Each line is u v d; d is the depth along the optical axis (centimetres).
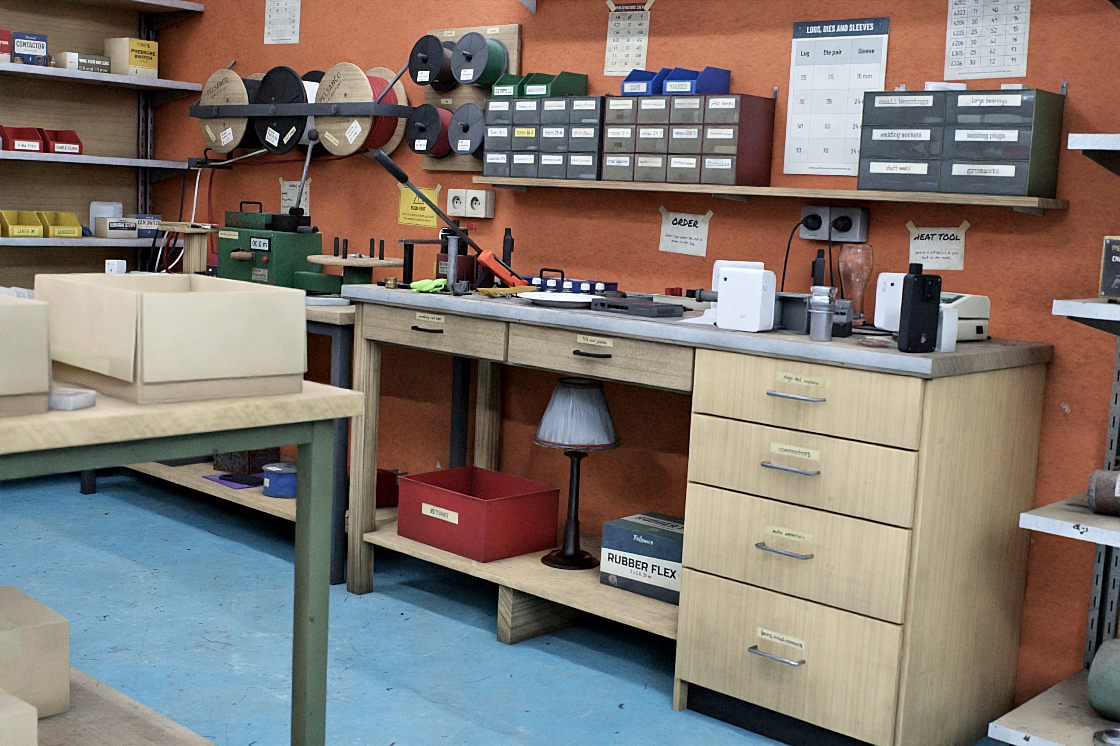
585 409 347.2
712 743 287.9
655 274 374.2
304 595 202.6
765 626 285.3
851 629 271.2
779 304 296.7
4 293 249.0
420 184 437.0
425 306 349.4
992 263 307.9
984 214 308.5
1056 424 300.1
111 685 302.9
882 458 264.2
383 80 436.9
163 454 180.5
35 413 168.9
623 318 308.0
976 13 306.6
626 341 307.0
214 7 509.2
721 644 293.4
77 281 206.3
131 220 508.7
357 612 365.5
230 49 503.8
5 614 237.8
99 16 517.7
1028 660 307.7
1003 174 287.5
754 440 284.4
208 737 277.3
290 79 449.9
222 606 364.4
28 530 431.6
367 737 281.7
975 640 288.3
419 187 437.3
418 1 432.5
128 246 539.2
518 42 400.8
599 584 340.5
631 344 306.1
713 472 292.1
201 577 390.3
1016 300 304.6
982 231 309.1
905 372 258.5
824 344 270.6
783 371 278.5
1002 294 306.7
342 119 432.7
